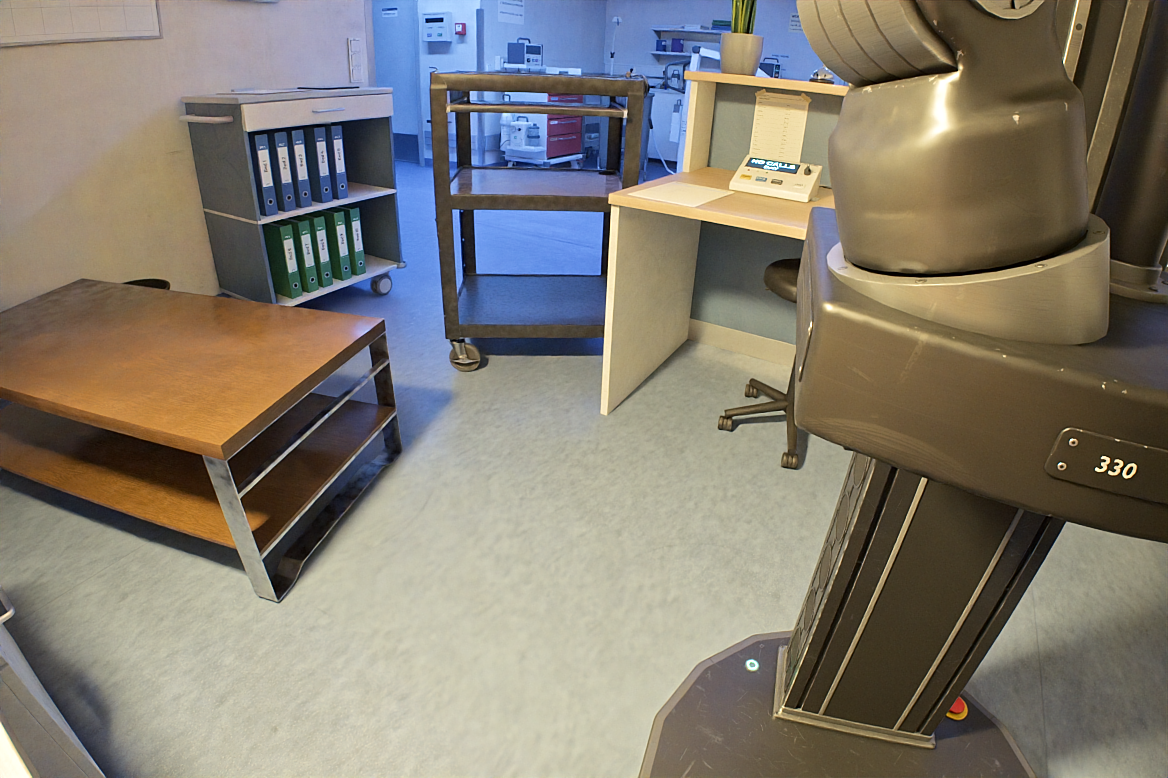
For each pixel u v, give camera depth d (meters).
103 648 1.001
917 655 0.681
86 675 0.941
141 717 0.893
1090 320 0.263
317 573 1.265
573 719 1.012
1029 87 0.248
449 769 0.906
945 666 0.677
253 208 2.045
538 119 5.424
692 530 1.491
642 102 1.792
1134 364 0.246
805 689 0.768
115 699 0.912
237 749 0.879
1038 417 0.247
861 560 0.648
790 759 0.732
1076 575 1.358
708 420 1.970
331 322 1.469
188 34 2.011
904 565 0.628
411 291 2.859
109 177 1.911
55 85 1.653
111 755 0.819
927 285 0.271
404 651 1.111
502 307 2.250
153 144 2.025
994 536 0.581
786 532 1.499
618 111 1.760
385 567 1.305
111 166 1.906
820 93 1.922
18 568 1.130
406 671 1.070
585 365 2.272
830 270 0.338
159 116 2.013
